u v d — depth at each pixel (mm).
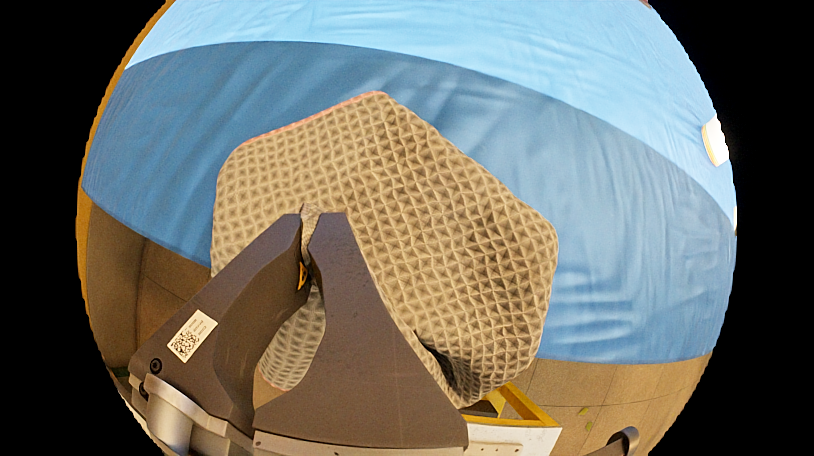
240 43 202
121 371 655
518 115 192
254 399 894
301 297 104
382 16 205
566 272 176
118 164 186
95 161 188
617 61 206
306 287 107
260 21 207
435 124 189
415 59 198
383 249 174
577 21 213
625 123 194
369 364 60
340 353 63
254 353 83
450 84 194
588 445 860
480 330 164
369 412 51
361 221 174
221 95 194
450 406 52
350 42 200
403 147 173
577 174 186
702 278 174
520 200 169
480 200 166
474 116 191
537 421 501
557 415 893
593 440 863
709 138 180
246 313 79
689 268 176
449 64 197
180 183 182
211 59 200
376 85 194
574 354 167
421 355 160
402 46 200
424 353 163
